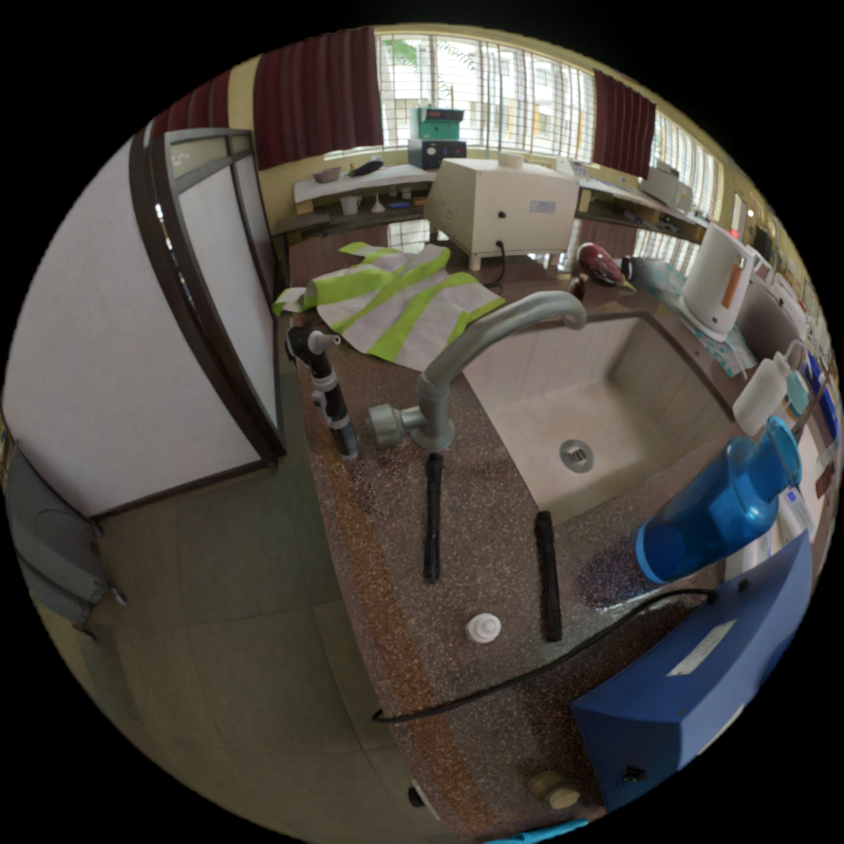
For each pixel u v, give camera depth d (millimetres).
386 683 240
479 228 515
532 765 177
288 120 1423
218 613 1026
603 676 226
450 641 262
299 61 838
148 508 1265
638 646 238
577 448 631
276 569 1149
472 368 558
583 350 613
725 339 511
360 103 1505
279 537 1223
